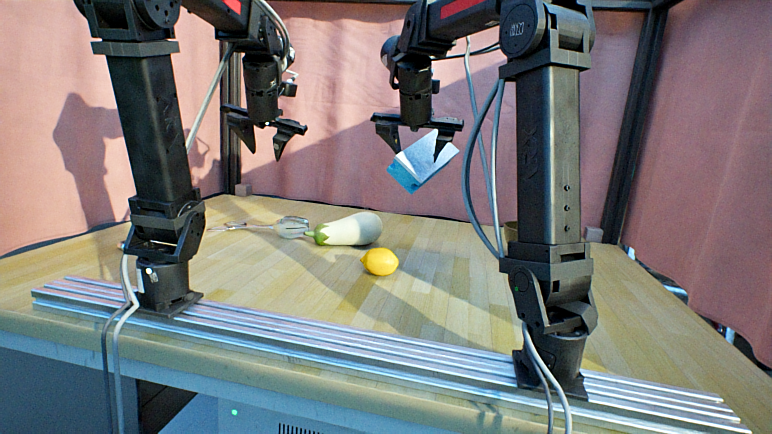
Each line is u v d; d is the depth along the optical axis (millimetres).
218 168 1369
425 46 635
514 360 478
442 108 1232
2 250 739
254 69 684
